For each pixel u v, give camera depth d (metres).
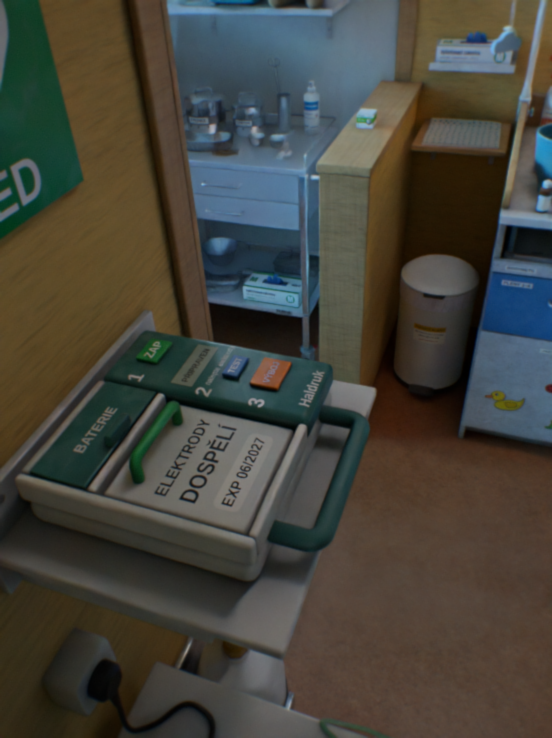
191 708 0.789
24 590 0.592
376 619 1.773
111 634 0.776
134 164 0.636
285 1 2.036
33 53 0.474
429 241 2.640
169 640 0.962
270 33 2.347
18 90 0.467
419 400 2.466
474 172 2.402
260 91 2.496
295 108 2.489
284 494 0.506
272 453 0.522
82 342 0.607
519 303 1.867
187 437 0.541
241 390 0.574
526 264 1.786
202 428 0.549
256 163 2.149
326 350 2.121
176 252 0.734
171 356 0.619
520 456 2.215
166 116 0.655
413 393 2.445
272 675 0.940
